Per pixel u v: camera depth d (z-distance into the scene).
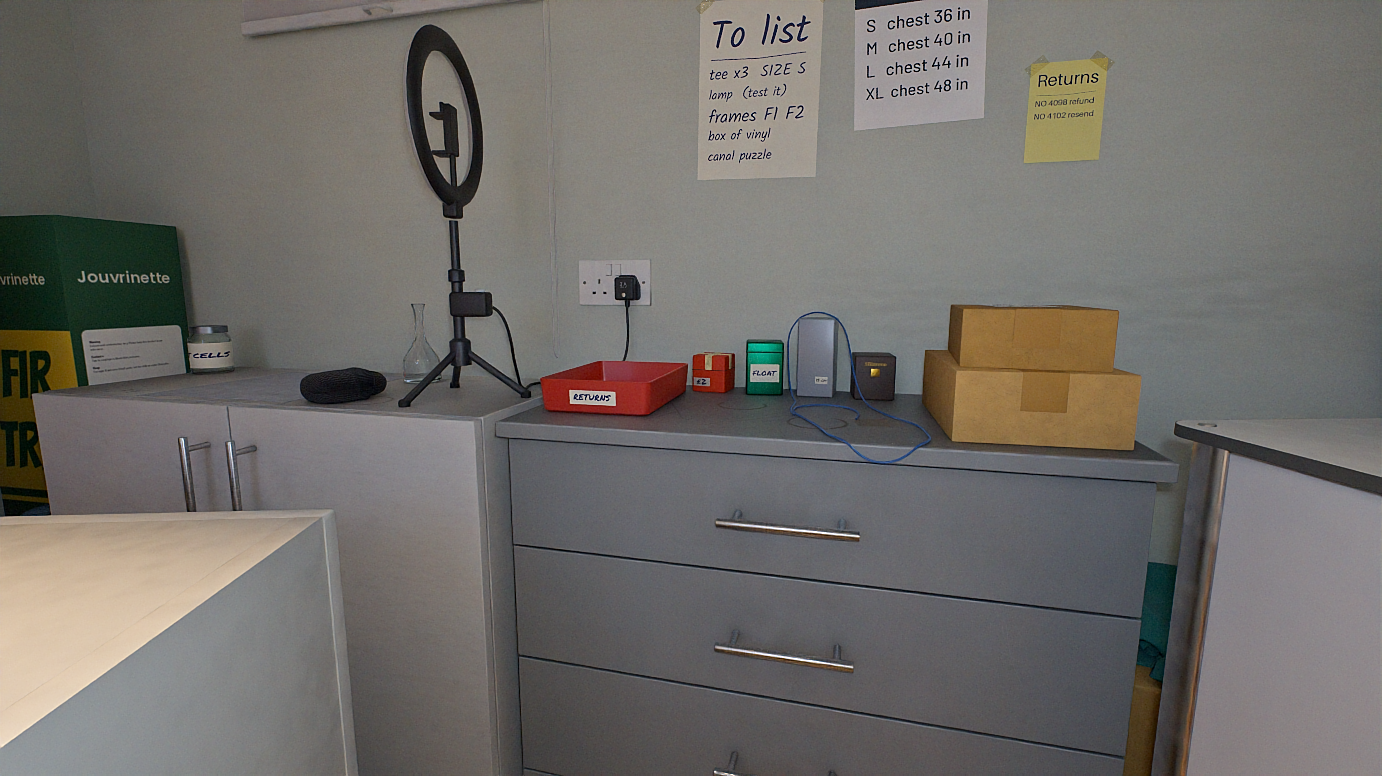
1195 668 0.482
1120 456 0.676
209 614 0.444
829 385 1.037
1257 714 0.436
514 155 1.227
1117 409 0.696
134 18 1.419
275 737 0.522
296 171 1.365
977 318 0.745
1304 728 0.405
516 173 1.231
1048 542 0.704
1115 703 0.710
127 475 1.059
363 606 0.965
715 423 0.842
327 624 0.610
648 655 0.860
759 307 1.144
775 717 0.823
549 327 1.261
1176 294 0.972
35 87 1.412
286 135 1.358
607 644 0.874
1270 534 0.426
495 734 0.951
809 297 1.118
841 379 1.125
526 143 1.216
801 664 0.757
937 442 0.738
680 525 0.819
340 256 1.368
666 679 0.864
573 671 0.896
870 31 1.029
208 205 1.442
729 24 1.085
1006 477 0.705
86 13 1.453
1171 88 0.936
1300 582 0.406
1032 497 0.701
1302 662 0.406
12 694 0.338
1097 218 0.985
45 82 1.429
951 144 1.024
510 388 1.138
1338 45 0.879
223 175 1.418
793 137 1.085
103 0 1.435
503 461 0.939
